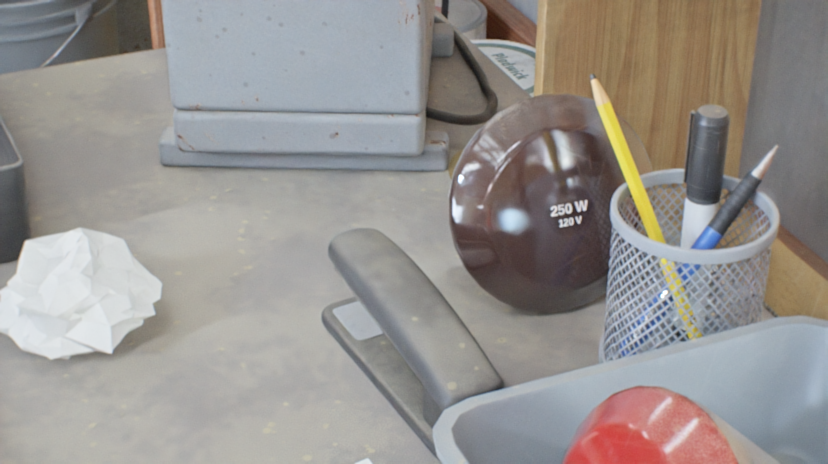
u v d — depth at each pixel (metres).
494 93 1.022
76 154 0.971
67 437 0.719
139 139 0.989
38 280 0.763
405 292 0.727
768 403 0.693
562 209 0.776
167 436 0.719
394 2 0.867
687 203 0.741
